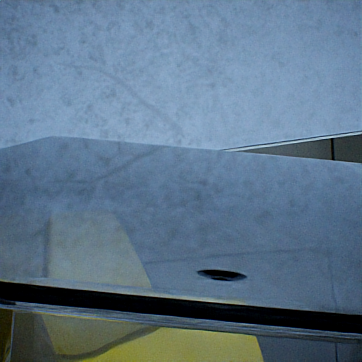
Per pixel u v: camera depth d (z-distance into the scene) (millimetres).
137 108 351
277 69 364
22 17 332
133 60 347
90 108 346
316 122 373
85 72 343
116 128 351
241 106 363
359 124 379
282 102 367
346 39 370
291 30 363
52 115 343
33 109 340
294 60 365
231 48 357
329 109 374
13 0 330
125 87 348
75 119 345
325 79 371
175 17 348
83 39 340
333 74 371
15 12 331
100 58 344
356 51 372
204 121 360
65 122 345
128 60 347
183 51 352
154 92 352
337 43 369
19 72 336
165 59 351
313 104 371
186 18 350
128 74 348
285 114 369
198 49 353
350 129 378
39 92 340
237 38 357
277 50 363
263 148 1270
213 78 357
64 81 341
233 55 358
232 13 354
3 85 335
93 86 345
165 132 356
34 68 337
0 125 338
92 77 344
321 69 369
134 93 350
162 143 357
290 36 363
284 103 368
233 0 353
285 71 365
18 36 333
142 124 353
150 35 347
